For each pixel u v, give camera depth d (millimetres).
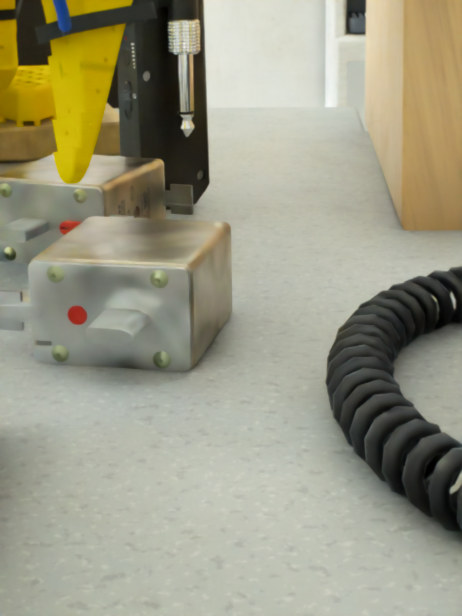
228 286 381
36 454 296
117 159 470
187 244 357
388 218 500
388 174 541
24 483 282
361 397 289
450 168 479
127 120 503
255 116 727
